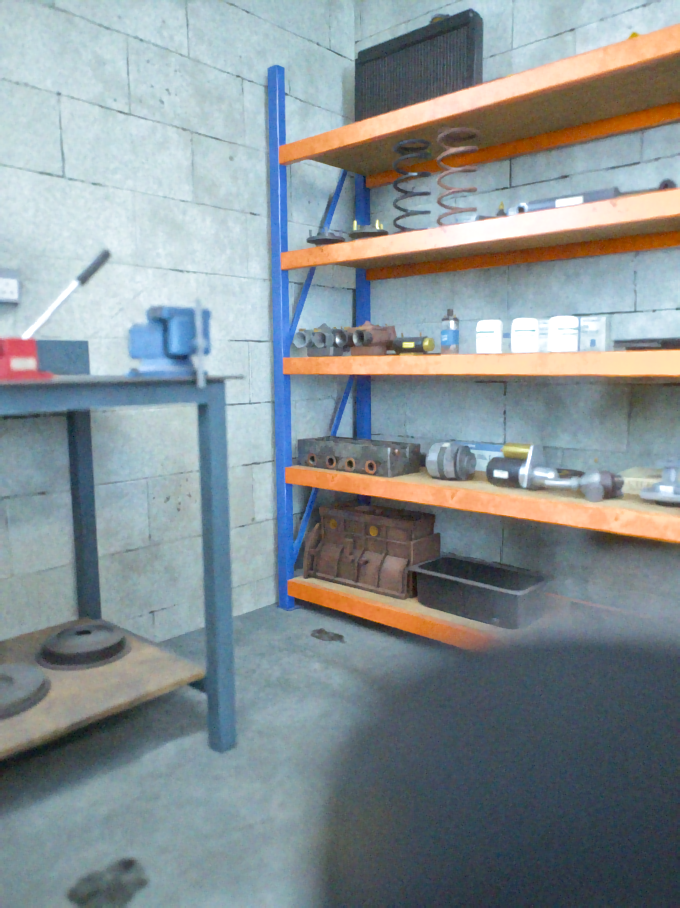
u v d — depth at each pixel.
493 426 2.631
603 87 1.945
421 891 0.199
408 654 0.197
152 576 2.373
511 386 2.564
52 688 1.624
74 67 2.041
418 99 2.524
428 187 2.710
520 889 0.177
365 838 0.210
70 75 2.034
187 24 2.303
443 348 2.197
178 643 2.400
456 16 2.383
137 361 2.267
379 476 2.396
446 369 2.123
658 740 0.149
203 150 2.386
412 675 0.195
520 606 0.173
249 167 2.534
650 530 1.771
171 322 1.495
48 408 1.327
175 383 1.529
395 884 0.205
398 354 2.568
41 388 1.314
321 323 2.868
